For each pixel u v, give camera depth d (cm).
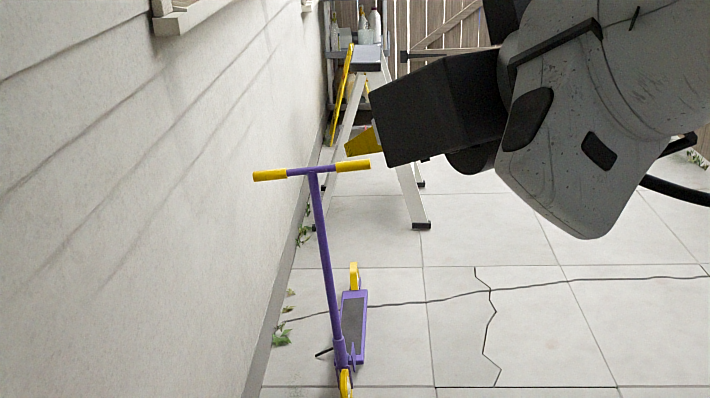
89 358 91.5
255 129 208.8
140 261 111.3
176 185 131.7
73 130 87.5
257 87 213.2
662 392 195.1
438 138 32.7
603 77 26.6
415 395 198.8
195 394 141.4
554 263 265.1
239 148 186.9
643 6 24.9
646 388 196.9
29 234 77.0
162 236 121.9
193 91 142.0
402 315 237.0
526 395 196.6
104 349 95.9
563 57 27.1
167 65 127.9
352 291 241.5
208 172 153.1
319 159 383.6
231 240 173.1
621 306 235.9
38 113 79.7
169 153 126.9
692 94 25.1
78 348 88.9
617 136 28.1
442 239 287.8
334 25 412.9
